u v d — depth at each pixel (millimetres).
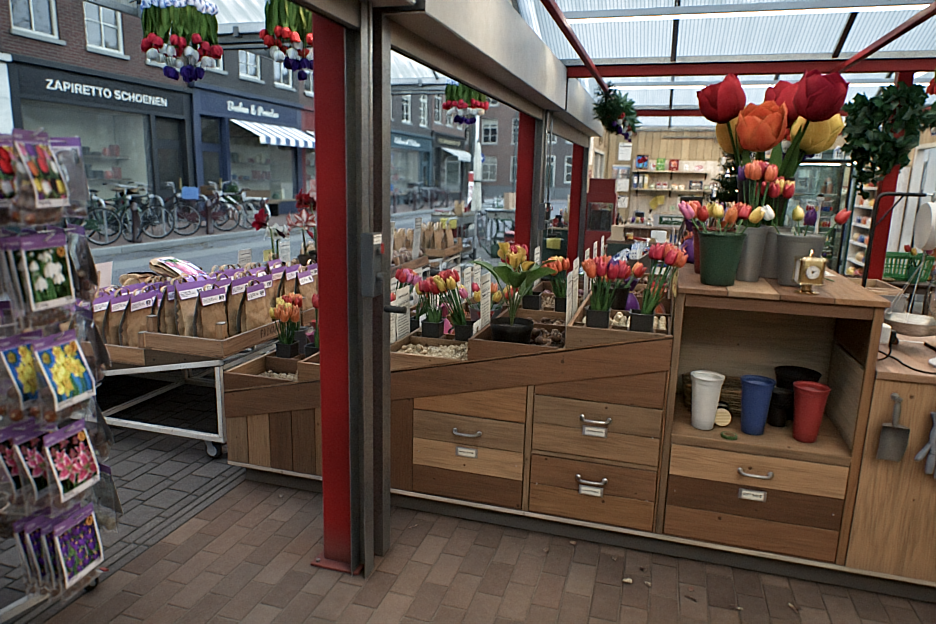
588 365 2602
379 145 2327
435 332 3139
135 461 3462
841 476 2404
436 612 2329
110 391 4525
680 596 2450
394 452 2942
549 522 2847
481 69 3326
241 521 2893
